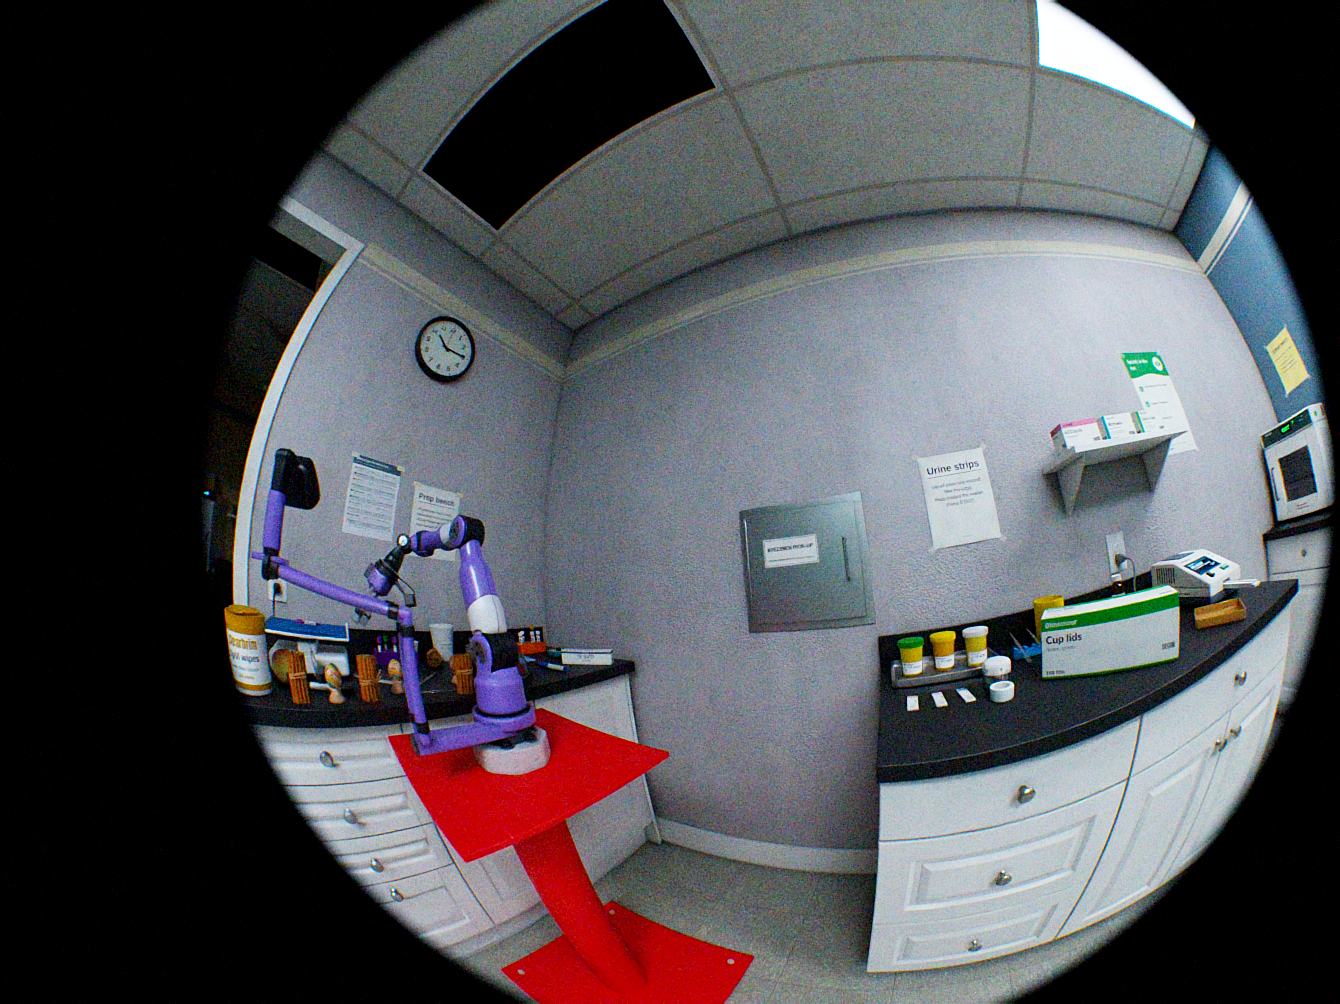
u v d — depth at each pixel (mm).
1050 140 550
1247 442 399
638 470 1311
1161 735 192
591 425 1480
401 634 244
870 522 980
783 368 1193
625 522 1278
